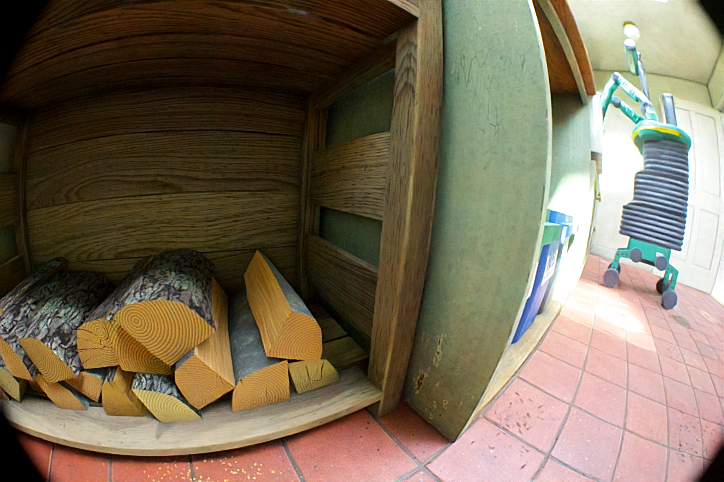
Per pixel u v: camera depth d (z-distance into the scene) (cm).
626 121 130.1
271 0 14.7
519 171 19.5
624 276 113.0
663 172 55.6
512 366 38.1
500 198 21.7
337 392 29.4
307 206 53.8
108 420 9.8
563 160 62.3
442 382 28.9
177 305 17.6
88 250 25.2
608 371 33.3
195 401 18.7
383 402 31.1
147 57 16.8
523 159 19.0
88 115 18.2
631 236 82.7
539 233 18.6
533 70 15.6
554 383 35.7
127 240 31.9
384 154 29.4
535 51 14.6
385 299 28.4
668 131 42.4
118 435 9.1
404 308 27.6
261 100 42.9
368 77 31.7
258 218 49.9
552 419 26.4
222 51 23.3
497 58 18.4
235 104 39.9
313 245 52.5
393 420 31.7
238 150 43.4
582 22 84.1
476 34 19.5
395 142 25.0
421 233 26.2
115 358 13.9
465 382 25.6
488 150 22.1
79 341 10.4
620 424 17.2
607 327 53.3
